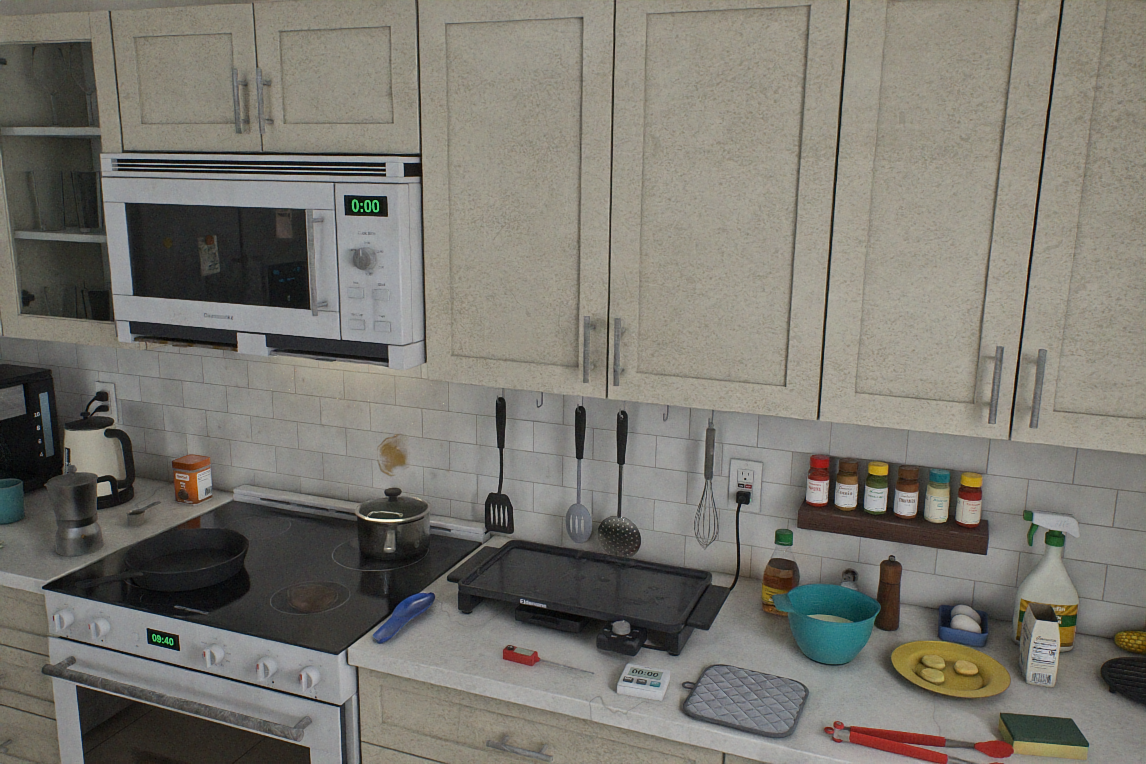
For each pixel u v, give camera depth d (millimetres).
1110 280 1528
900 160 1606
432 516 2452
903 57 1574
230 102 2083
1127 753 1550
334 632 1911
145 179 2107
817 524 1996
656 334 1826
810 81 1627
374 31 1920
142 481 2796
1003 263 1573
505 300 1931
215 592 2085
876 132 1610
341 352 2011
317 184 1945
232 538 2288
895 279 1646
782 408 1757
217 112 2100
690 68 1704
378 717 1894
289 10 1974
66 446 2558
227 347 2129
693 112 1717
